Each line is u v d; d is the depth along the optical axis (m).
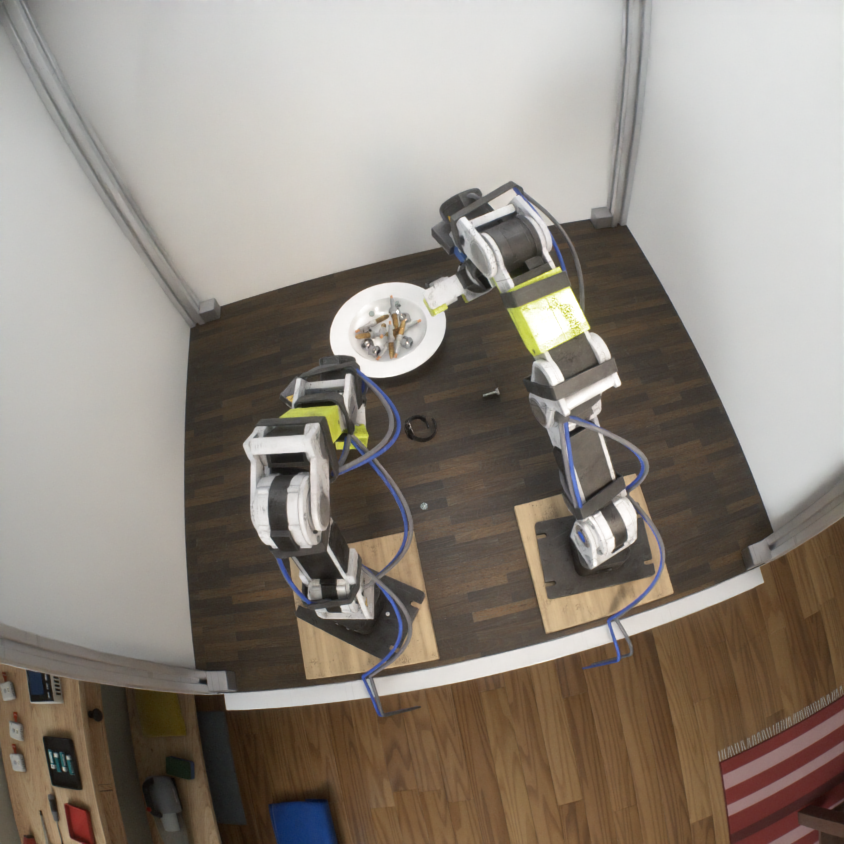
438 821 1.338
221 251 1.081
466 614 0.830
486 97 0.885
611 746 1.386
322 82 0.801
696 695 1.412
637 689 1.464
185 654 0.813
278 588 0.888
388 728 1.516
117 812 0.847
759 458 0.828
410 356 1.037
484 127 0.945
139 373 0.918
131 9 0.570
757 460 0.836
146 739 1.363
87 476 0.686
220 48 0.692
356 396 0.781
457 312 1.114
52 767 0.788
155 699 1.420
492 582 0.850
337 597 0.698
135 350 0.916
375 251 1.183
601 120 0.956
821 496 0.598
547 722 1.462
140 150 0.814
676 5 0.616
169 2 0.586
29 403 0.578
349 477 0.972
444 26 0.743
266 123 0.847
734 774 1.234
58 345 0.668
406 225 1.134
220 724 1.560
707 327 0.930
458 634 0.816
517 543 0.875
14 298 0.566
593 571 0.787
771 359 0.733
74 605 0.569
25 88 0.559
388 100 0.860
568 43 0.792
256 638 0.848
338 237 1.126
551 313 0.580
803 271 0.592
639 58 0.794
